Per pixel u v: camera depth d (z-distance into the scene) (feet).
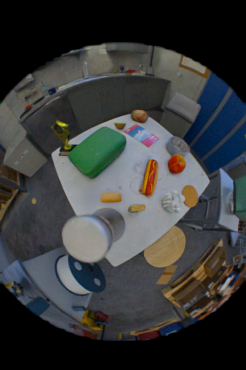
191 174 1.234
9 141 1.953
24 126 1.504
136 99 3.547
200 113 2.142
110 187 1.164
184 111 2.045
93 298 2.387
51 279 1.096
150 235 1.036
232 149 1.754
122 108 3.852
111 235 0.257
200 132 2.876
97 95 2.408
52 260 1.645
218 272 1.684
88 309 2.022
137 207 0.829
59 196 3.568
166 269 2.876
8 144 2.005
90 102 2.677
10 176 2.605
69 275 1.269
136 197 1.140
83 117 3.235
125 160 1.254
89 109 3.004
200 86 1.276
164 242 1.812
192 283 1.881
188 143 3.976
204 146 3.167
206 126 2.362
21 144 2.009
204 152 3.373
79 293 1.183
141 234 1.039
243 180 0.830
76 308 0.702
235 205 1.018
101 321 1.186
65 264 1.470
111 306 2.243
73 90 1.709
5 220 2.999
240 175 2.888
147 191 1.052
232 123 1.033
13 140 2.094
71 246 0.205
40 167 3.902
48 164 3.944
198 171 1.254
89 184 1.170
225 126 1.464
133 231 1.047
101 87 2.157
